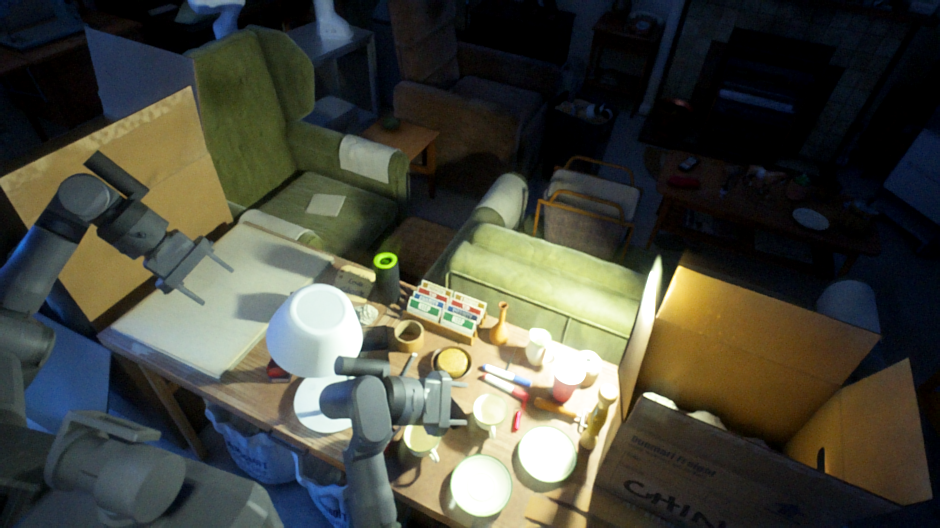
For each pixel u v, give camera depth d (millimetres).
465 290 1616
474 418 1266
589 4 4024
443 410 967
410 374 1346
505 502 1107
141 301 1440
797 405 1141
